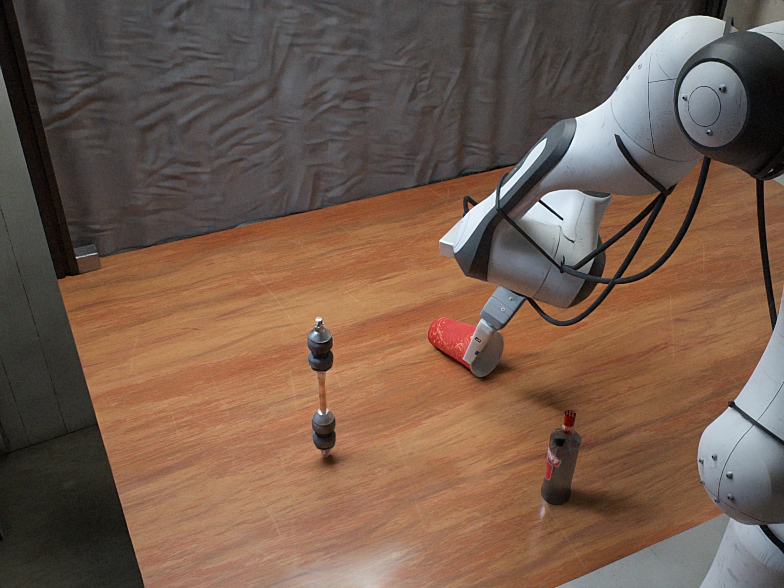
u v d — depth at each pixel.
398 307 1.513
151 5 1.419
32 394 2.130
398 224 1.739
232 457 1.221
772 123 0.649
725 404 1.324
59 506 2.055
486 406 1.313
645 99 0.799
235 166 1.653
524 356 1.410
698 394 1.342
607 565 1.070
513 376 1.369
